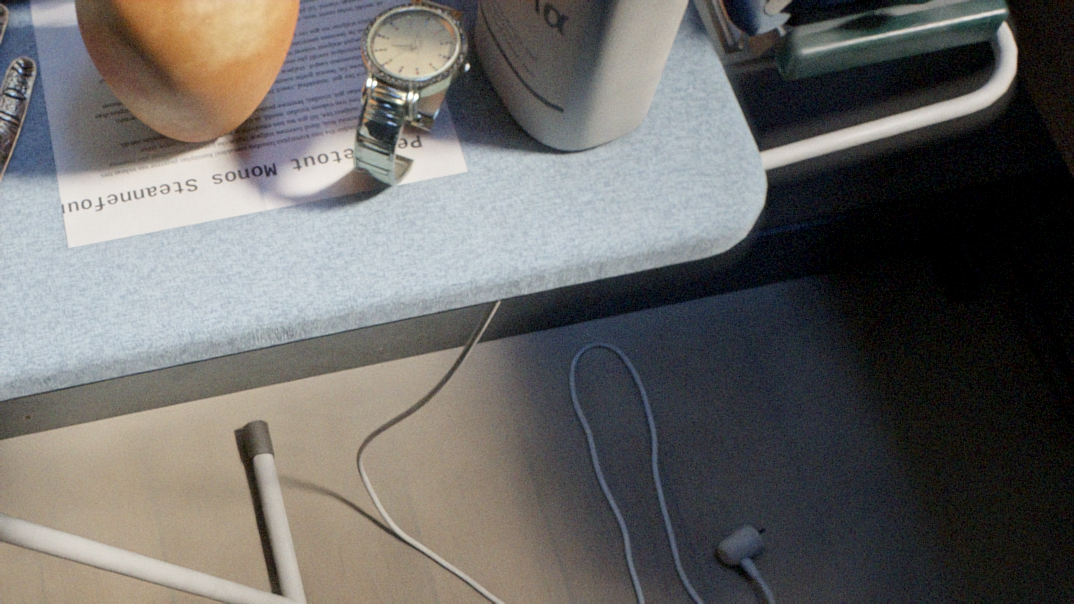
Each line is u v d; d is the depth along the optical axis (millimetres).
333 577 1394
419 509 1414
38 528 1069
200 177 555
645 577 1363
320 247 538
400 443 1444
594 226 529
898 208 1373
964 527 1352
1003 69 561
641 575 1364
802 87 1170
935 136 1278
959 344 1427
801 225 1374
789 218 1368
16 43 592
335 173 550
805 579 1347
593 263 533
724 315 1465
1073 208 1240
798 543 1362
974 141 1298
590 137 532
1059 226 1468
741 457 1402
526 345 1474
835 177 1312
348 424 1458
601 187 536
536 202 536
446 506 1412
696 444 1412
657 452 1413
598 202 533
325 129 558
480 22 547
